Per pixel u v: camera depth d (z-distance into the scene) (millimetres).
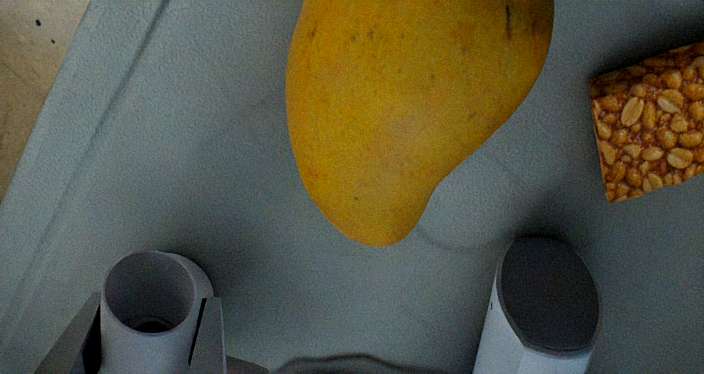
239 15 264
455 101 199
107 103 285
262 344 333
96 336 260
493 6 192
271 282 316
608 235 292
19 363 360
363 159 215
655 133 253
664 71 246
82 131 292
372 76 200
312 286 315
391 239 244
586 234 292
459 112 201
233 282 318
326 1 208
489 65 196
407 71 196
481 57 194
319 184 233
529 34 198
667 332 313
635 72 251
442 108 200
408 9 192
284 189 294
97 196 305
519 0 194
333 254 306
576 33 257
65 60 283
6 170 1281
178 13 266
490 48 194
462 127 205
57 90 286
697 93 246
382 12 195
